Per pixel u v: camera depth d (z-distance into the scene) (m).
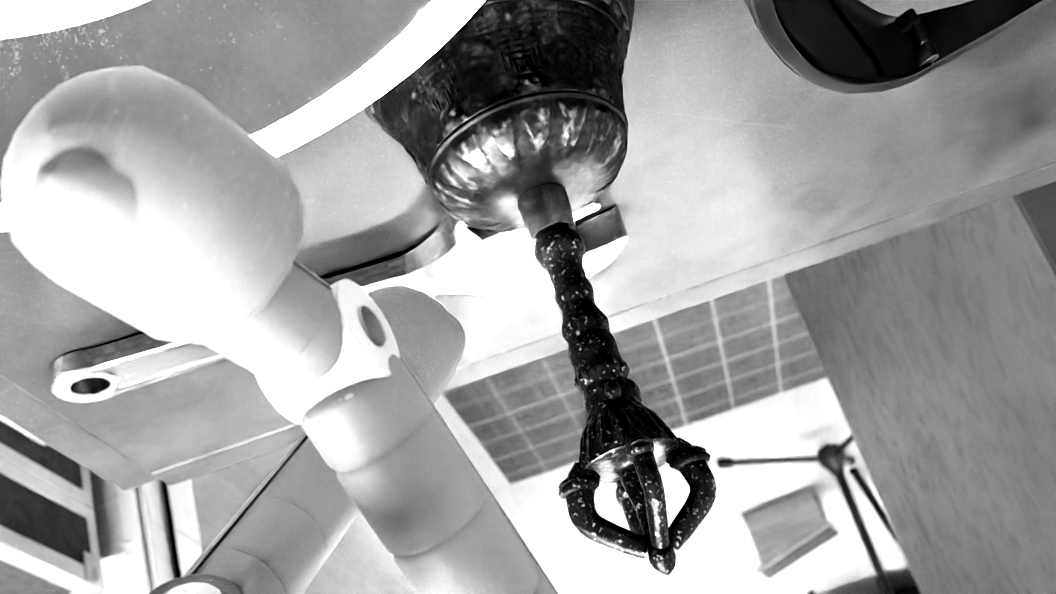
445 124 0.313
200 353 0.455
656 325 2.729
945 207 0.530
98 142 0.125
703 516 0.284
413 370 0.234
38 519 1.724
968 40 0.373
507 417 2.933
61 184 0.123
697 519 0.283
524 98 0.307
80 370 0.443
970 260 0.890
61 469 1.838
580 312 0.303
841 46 0.369
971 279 0.904
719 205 0.480
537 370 2.762
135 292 0.131
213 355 0.458
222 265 0.133
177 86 0.132
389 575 3.679
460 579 0.159
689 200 0.471
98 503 1.950
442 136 0.315
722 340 2.885
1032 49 0.445
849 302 1.413
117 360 0.444
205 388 0.494
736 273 0.531
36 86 0.255
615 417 0.286
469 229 0.424
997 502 1.059
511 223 0.332
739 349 2.953
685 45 0.391
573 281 0.308
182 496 2.045
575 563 4.061
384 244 0.441
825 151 0.467
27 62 0.254
